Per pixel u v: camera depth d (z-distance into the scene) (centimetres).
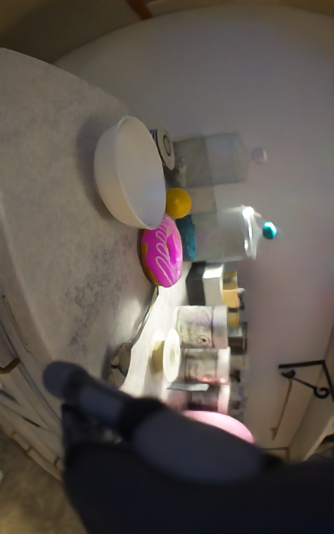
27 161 12.4
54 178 15.3
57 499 79.2
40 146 13.4
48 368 8.0
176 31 39.0
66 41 40.1
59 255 16.1
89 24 34.6
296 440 77.9
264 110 44.6
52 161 14.9
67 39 39.1
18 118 10.8
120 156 23.5
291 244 56.1
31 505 59.4
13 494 54.1
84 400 6.5
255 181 53.1
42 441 40.9
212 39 38.2
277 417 81.2
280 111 43.3
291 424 81.1
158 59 45.0
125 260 26.2
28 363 23.1
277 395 76.2
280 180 50.9
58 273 15.9
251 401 80.8
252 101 44.5
